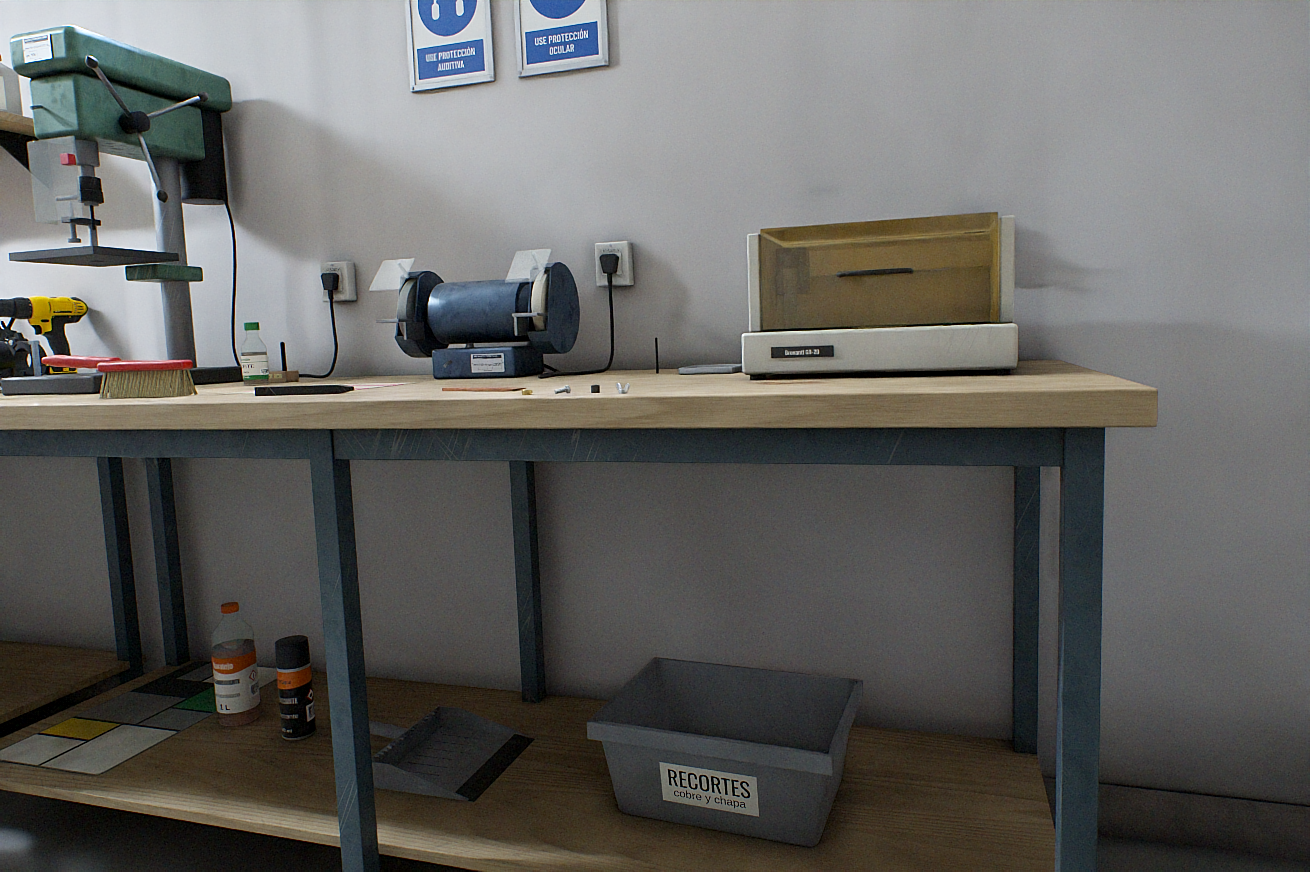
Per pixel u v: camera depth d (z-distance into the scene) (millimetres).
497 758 1662
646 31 1762
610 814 1463
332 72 1990
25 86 2269
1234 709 1577
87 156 1757
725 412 1030
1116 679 1631
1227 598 1560
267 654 2237
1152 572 1592
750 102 1715
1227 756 1589
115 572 2256
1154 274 1538
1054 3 1538
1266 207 1476
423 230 1965
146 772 1670
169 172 1935
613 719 1496
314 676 2124
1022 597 1589
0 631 2526
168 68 1863
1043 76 1556
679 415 1047
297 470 2144
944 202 1629
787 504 1783
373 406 1176
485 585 2019
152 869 1663
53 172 2273
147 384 1488
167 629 2224
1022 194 1587
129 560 2278
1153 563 1590
